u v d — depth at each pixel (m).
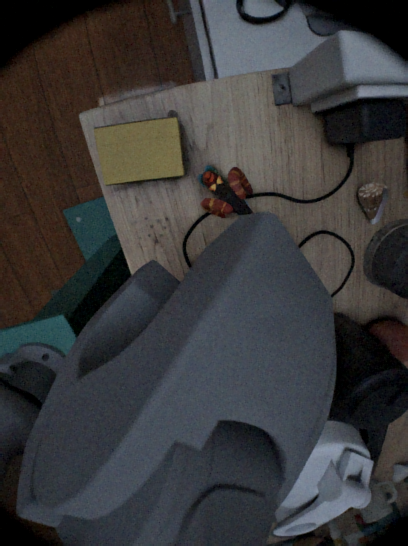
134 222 0.283
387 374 0.238
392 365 0.241
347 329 0.308
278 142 0.255
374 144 0.258
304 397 0.091
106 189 0.266
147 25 0.724
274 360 0.080
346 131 0.200
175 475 0.059
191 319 0.068
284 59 0.335
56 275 1.098
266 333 0.077
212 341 0.065
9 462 0.272
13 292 1.121
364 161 0.265
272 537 0.746
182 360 0.061
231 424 0.085
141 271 0.141
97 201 0.958
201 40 0.474
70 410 0.081
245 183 0.217
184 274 0.314
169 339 0.068
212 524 0.060
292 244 0.101
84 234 1.010
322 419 0.100
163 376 0.060
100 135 0.218
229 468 0.073
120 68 0.781
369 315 0.358
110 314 0.122
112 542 0.054
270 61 0.336
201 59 0.501
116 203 0.273
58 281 1.110
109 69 0.779
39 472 0.070
